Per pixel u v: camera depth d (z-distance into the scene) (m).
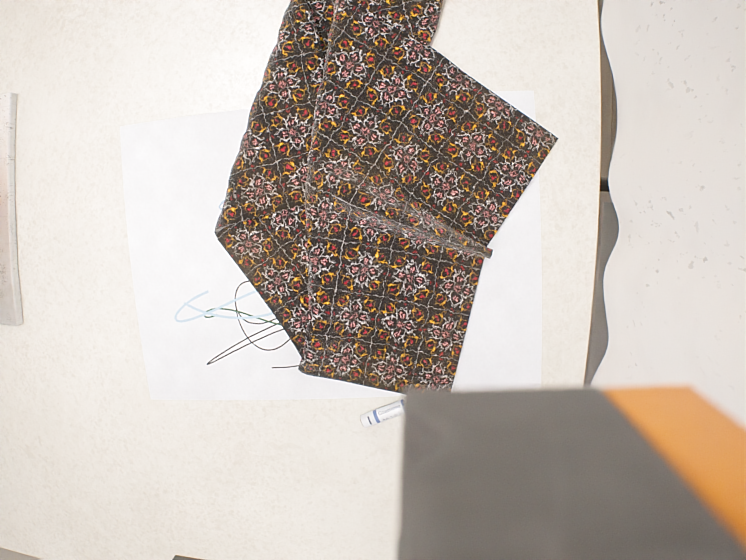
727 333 0.295
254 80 0.511
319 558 0.592
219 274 0.544
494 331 0.537
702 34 0.309
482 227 0.517
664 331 0.387
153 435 0.578
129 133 0.526
